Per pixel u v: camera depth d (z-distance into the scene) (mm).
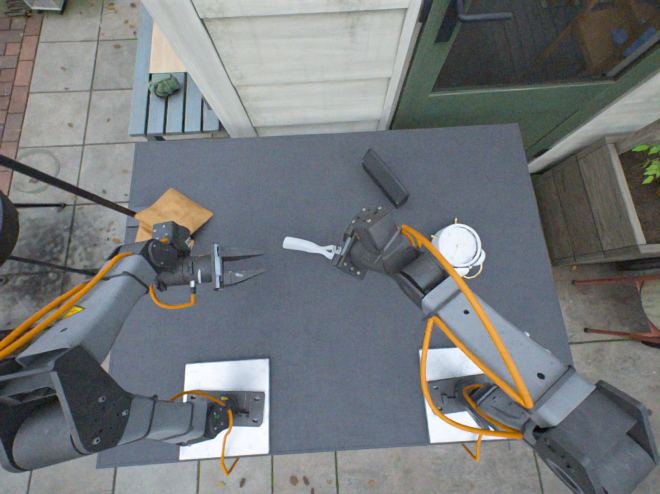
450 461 1245
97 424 278
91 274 1402
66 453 260
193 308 675
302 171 756
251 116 926
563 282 1420
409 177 752
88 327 301
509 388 253
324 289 685
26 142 1596
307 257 703
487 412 443
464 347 286
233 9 590
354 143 775
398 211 731
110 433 290
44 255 1450
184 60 700
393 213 729
